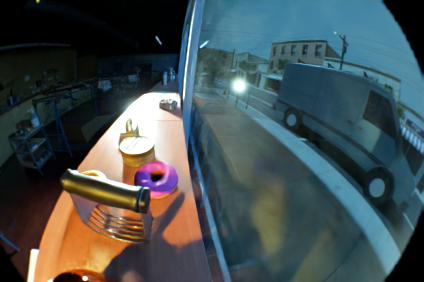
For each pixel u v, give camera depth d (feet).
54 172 4.037
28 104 4.772
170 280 0.417
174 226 0.707
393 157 2.767
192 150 6.874
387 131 3.310
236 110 16.976
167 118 2.190
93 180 0.385
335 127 8.027
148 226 0.541
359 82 5.102
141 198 0.406
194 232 0.690
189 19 5.430
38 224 1.752
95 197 0.361
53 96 3.656
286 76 13.350
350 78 5.831
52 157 4.773
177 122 2.086
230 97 25.423
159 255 0.530
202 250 0.594
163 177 0.907
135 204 0.389
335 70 7.064
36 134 6.059
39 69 7.672
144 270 0.434
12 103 3.100
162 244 0.591
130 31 20.961
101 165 1.025
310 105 10.597
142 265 0.456
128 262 0.447
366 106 4.916
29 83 6.549
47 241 0.292
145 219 0.482
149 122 1.971
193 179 5.139
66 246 0.354
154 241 0.597
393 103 2.523
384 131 3.568
